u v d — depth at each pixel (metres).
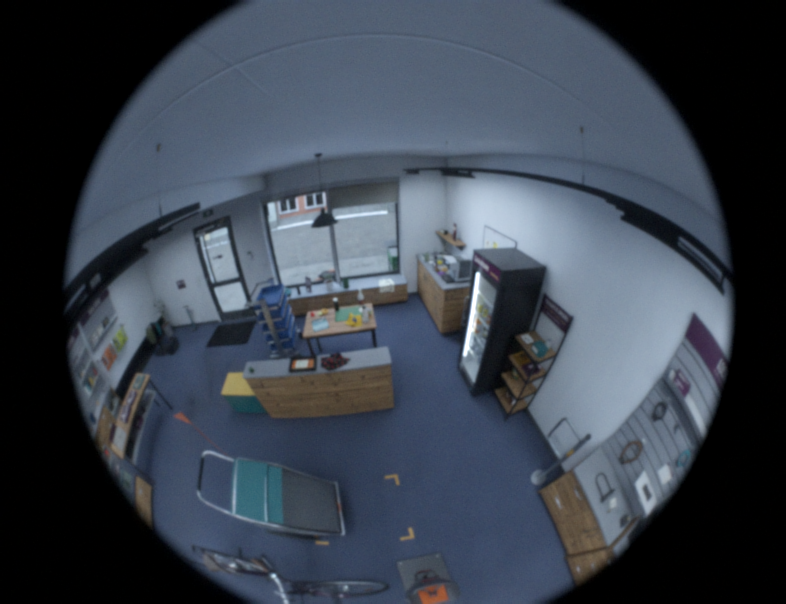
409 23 0.158
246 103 0.369
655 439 0.482
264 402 2.273
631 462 0.638
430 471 1.937
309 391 2.290
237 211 3.350
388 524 1.400
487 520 1.314
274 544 0.940
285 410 2.400
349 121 0.941
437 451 2.148
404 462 2.053
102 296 1.224
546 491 1.284
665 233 0.282
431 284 3.960
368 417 2.585
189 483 1.135
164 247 3.030
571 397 1.654
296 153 1.746
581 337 1.574
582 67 0.126
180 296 3.708
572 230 1.532
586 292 1.487
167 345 3.366
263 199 3.419
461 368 3.025
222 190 1.821
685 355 0.410
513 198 2.268
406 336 3.907
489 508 1.438
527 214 2.105
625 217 0.445
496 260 2.042
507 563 0.748
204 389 2.626
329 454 2.110
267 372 2.105
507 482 1.662
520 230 2.290
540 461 1.770
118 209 0.370
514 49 0.184
